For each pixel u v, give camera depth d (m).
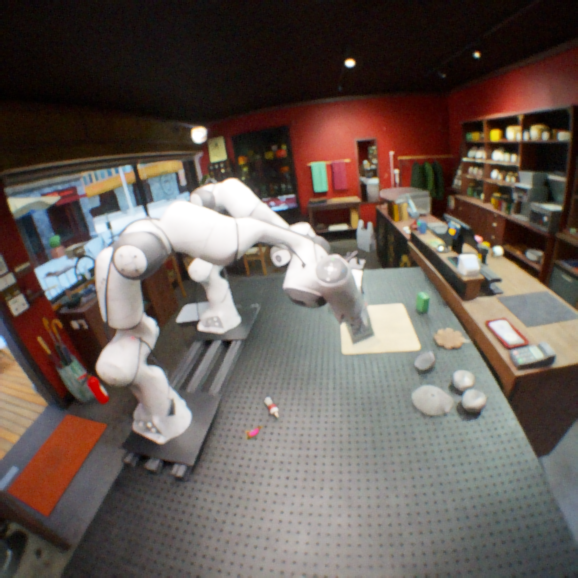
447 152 4.488
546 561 0.300
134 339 0.672
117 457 1.598
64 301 2.173
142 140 3.205
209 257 0.561
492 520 0.425
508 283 1.304
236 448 0.773
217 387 0.983
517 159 2.440
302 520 0.547
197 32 1.448
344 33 1.763
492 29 1.412
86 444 1.689
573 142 1.533
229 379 1.072
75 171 2.344
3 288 1.587
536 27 1.241
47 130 1.783
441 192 4.355
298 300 0.646
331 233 5.593
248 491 0.637
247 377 1.070
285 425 0.834
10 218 1.656
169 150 3.916
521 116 2.080
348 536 0.499
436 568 0.376
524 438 0.578
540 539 0.343
